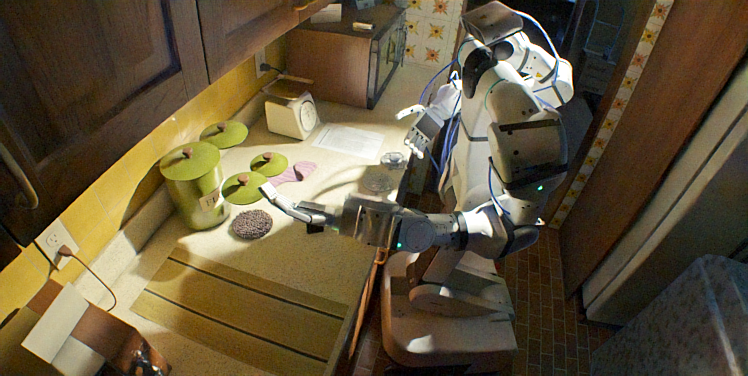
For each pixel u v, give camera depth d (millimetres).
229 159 1222
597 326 1756
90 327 522
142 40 424
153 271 865
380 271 1841
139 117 460
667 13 1302
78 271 711
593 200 1878
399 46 1741
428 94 1669
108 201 776
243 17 645
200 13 518
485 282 1537
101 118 398
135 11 395
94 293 755
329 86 1470
